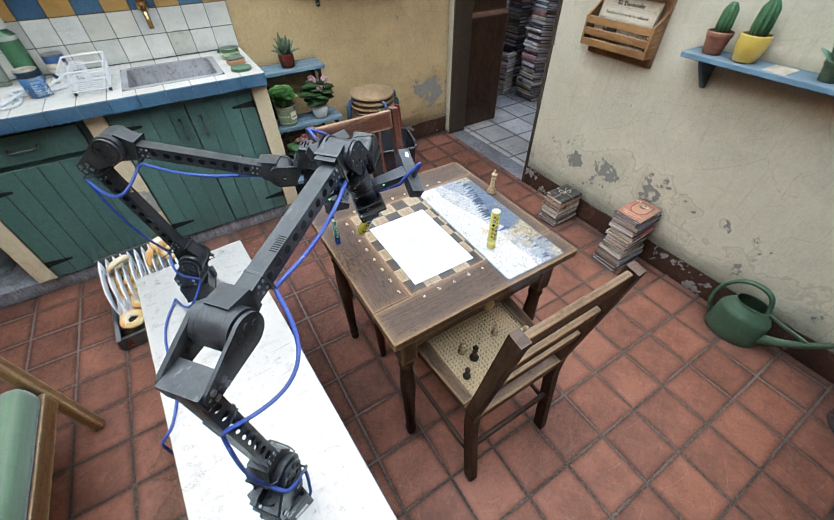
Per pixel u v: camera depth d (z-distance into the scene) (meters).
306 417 0.965
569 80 2.164
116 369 1.690
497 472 1.377
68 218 1.854
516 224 1.245
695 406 1.553
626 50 1.750
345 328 1.847
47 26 1.777
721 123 1.615
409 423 1.397
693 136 1.726
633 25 1.684
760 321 1.650
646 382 1.632
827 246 1.470
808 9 1.279
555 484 1.347
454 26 2.806
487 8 2.917
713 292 1.804
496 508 1.295
